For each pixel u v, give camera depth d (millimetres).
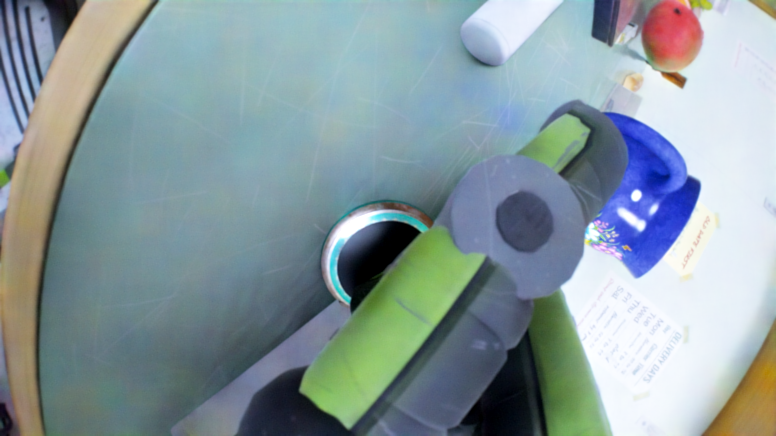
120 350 63
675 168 126
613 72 281
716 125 429
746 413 236
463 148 138
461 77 104
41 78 226
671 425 354
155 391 83
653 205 160
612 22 143
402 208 105
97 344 56
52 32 204
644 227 165
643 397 398
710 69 445
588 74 213
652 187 156
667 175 144
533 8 78
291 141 73
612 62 254
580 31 153
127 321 62
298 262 104
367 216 102
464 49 95
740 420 240
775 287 309
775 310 298
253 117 61
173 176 55
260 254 88
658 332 418
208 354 95
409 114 98
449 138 124
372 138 93
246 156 66
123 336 62
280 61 57
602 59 220
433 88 98
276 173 75
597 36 163
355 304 78
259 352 119
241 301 93
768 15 342
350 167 94
